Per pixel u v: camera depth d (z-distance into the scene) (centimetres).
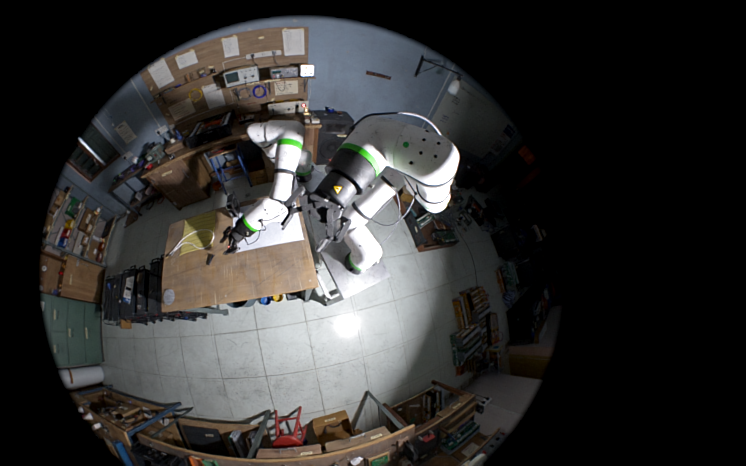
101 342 129.4
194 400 124.4
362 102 134.4
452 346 136.0
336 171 26.7
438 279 162.2
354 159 23.9
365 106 140.3
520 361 94.9
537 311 88.0
